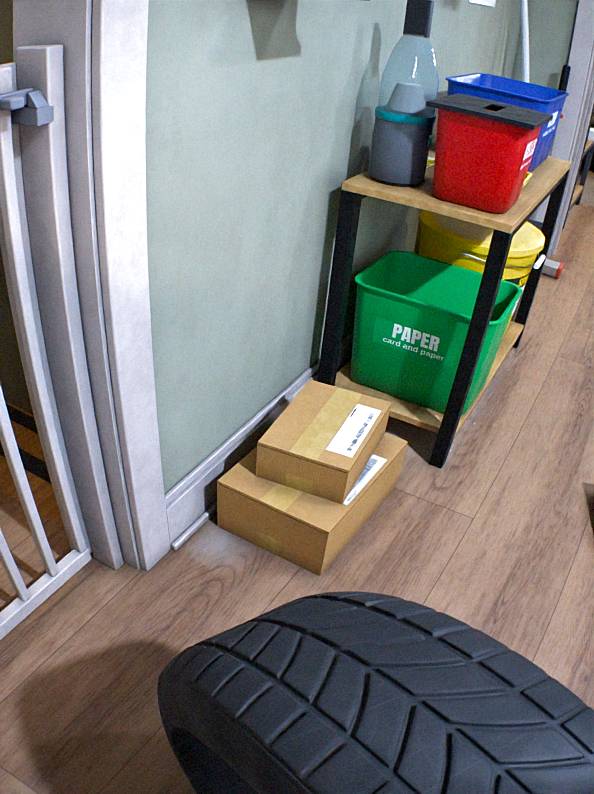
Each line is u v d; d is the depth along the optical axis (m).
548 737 0.355
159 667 0.988
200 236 0.911
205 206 0.889
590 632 1.077
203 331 1.027
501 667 0.412
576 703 0.385
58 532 1.207
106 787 0.795
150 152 0.741
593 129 2.802
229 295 1.050
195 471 1.181
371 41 1.078
